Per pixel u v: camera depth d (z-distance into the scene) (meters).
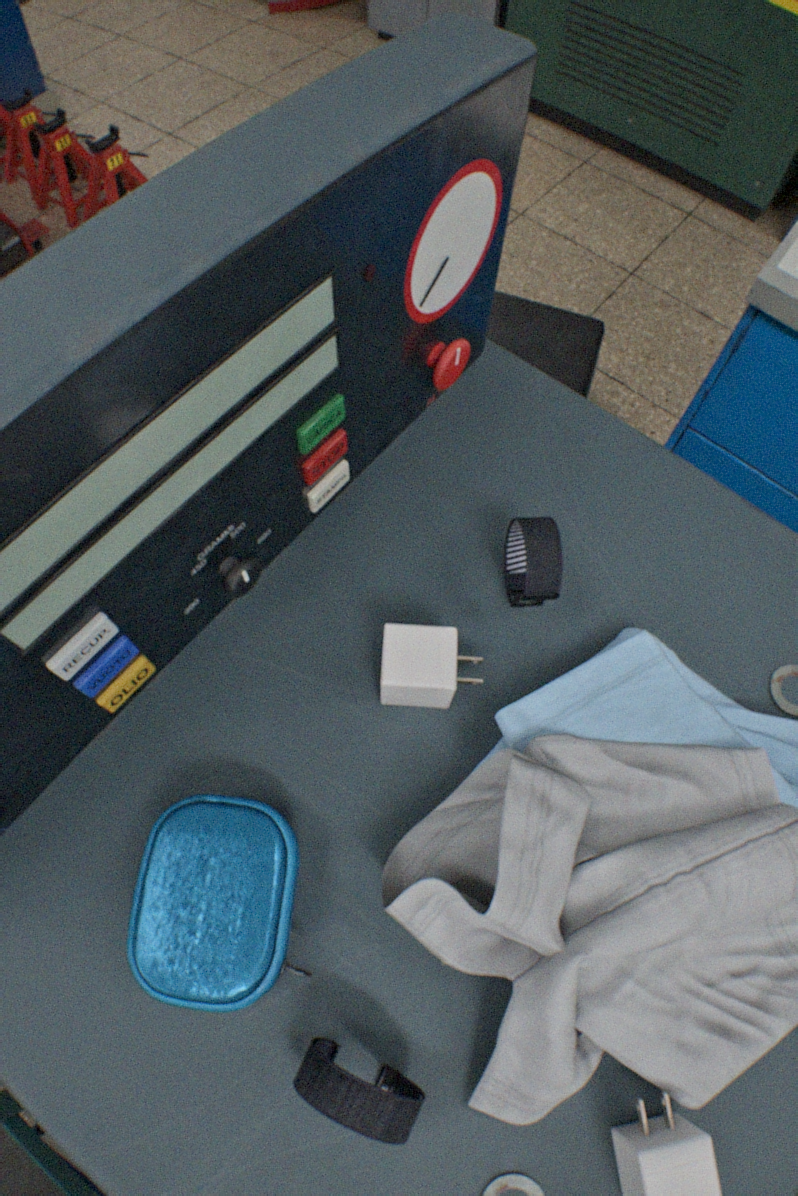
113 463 0.252
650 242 1.989
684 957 0.320
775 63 1.617
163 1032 0.318
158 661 0.378
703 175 2.008
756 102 1.734
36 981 0.326
